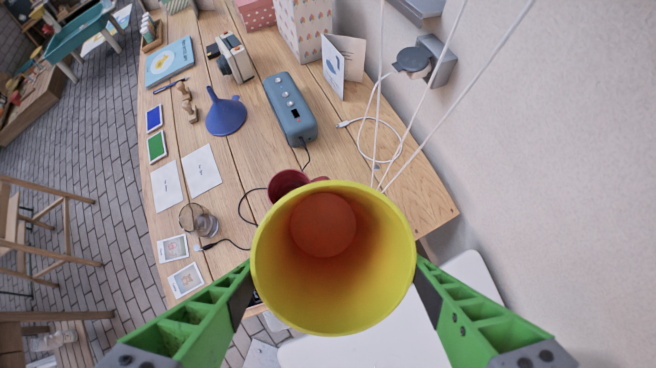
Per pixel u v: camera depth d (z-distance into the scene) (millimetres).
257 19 741
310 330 121
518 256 416
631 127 151
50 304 1110
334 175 575
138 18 2264
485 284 490
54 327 855
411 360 443
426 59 385
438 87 444
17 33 2031
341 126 612
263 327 1130
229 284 114
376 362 447
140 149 625
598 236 227
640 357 160
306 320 130
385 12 500
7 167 1592
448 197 548
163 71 714
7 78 1804
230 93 675
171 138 631
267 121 633
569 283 292
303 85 672
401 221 123
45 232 1313
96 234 1311
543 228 333
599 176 209
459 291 95
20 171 1553
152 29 807
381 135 608
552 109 249
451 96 449
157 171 594
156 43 788
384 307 128
